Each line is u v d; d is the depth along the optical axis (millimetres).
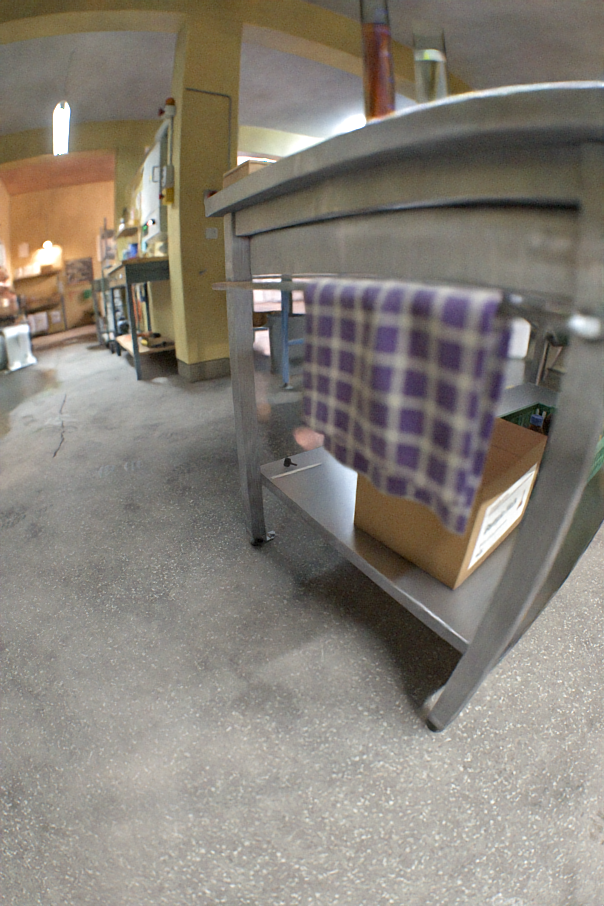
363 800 402
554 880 183
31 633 641
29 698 494
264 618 762
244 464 858
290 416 1823
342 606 794
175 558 924
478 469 316
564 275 247
